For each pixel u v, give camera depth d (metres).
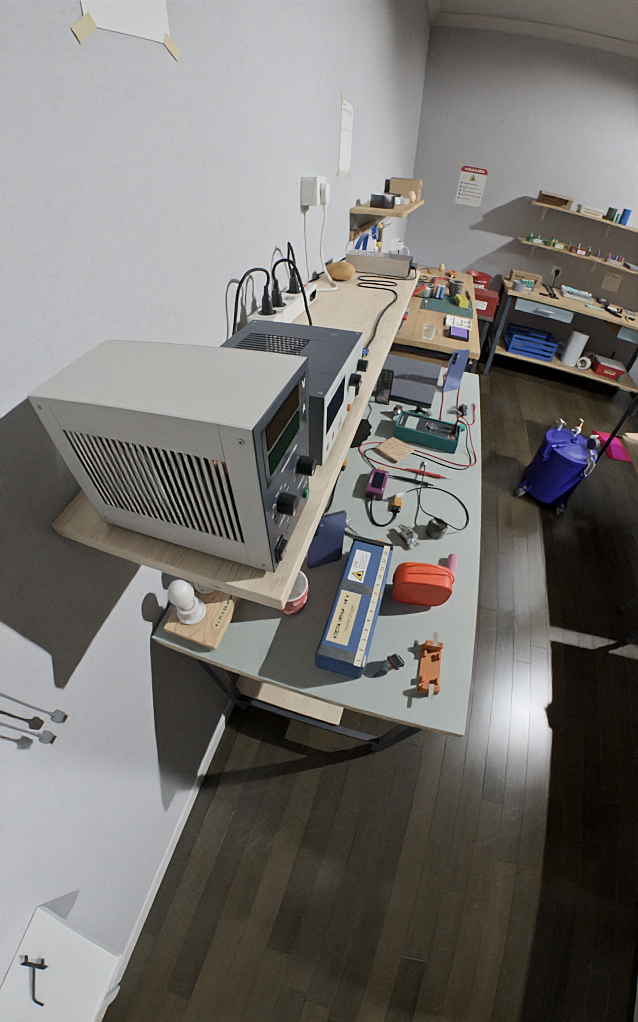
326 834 1.027
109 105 0.256
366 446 1.019
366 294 0.895
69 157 0.250
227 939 0.808
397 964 0.767
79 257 0.312
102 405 0.234
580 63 1.401
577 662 1.394
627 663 1.376
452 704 0.587
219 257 0.547
